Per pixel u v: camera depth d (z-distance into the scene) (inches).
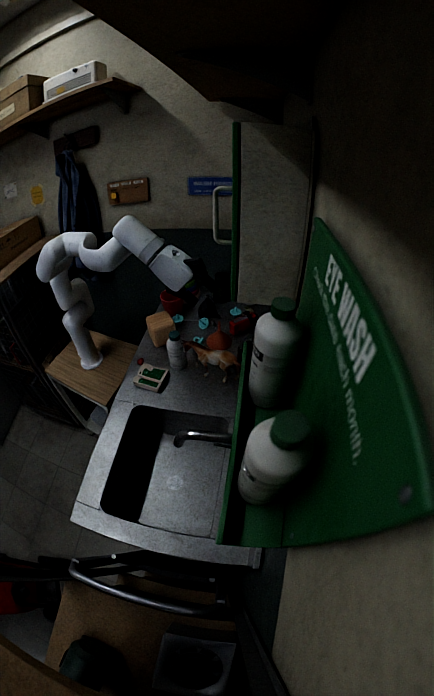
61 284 34.76
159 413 33.56
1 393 59.56
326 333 10.09
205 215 44.52
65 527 41.62
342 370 7.81
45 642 14.98
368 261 7.40
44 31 14.13
